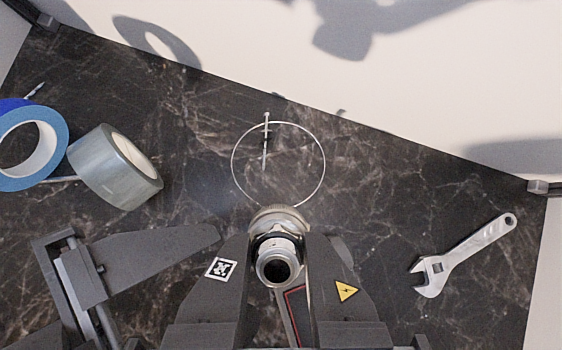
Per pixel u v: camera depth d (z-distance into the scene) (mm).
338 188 433
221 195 419
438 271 414
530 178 448
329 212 427
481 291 427
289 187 428
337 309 148
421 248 429
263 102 443
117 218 404
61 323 146
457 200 444
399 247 427
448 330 415
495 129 340
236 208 418
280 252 181
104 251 164
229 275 167
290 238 197
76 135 416
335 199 430
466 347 414
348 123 448
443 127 376
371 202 433
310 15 252
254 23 288
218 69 421
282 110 444
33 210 397
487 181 452
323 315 145
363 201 433
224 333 131
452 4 198
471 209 443
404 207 436
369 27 244
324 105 426
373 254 423
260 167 429
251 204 420
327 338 128
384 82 317
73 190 405
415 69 279
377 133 450
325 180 433
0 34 394
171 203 412
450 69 263
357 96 368
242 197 420
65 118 418
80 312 151
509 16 194
